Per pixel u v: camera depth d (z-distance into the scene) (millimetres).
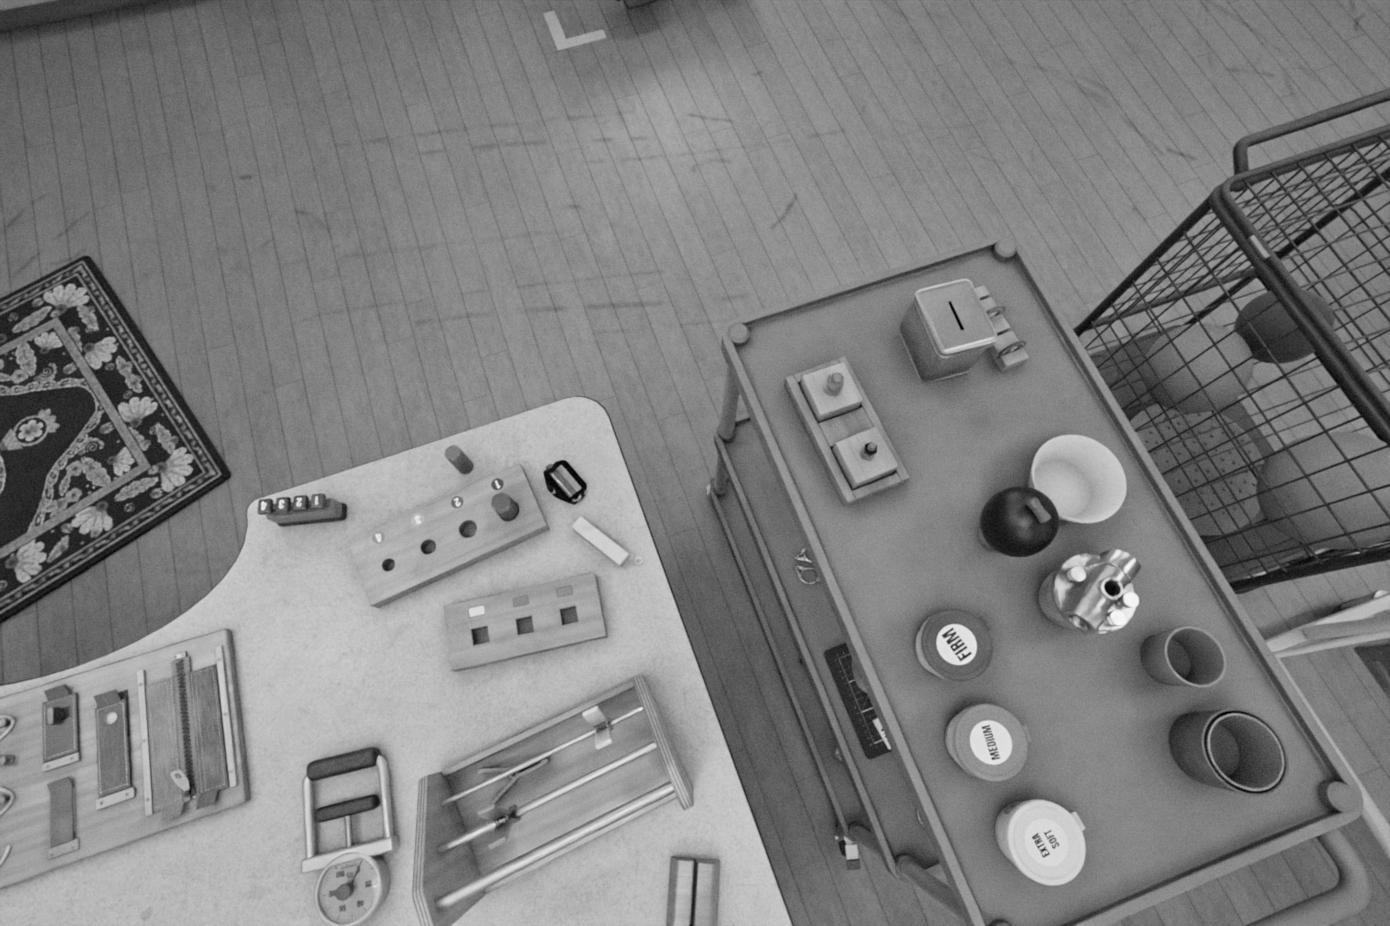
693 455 1838
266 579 978
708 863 844
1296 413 1889
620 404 1882
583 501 1017
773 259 2030
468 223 2063
